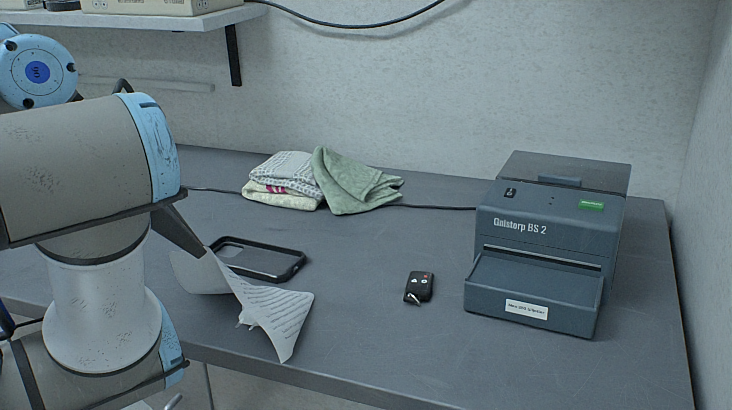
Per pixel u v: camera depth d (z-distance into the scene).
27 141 0.322
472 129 1.147
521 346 0.714
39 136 0.325
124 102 0.359
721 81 0.818
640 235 0.953
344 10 1.142
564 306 0.711
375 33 1.139
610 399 0.632
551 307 0.719
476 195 1.107
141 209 0.366
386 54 1.148
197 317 0.784
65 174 0.328
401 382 0.664
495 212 0.784
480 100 1.119
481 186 1.143
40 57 0.484
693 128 0.991
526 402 0.632
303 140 1.293
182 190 0.382
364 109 1.212
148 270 0.895
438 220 1.019
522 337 0.729
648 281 0.833
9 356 0.476
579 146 1.088
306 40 1.196
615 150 1.068
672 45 0.969
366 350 0.715
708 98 0.895
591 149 1.083
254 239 0.975
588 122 1.065
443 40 1.098
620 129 1.051
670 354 0.694
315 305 0.802
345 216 1.042
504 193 0.823
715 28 0.917
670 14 0.953
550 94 1.069
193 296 0.829
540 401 0.632
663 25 0.962
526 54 1.056
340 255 0.920
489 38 1.067
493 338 0.729
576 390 0.646
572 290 0.733
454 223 1.007
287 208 1.077
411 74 1.146
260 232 0.996
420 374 0.675
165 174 0.362
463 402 0.634
